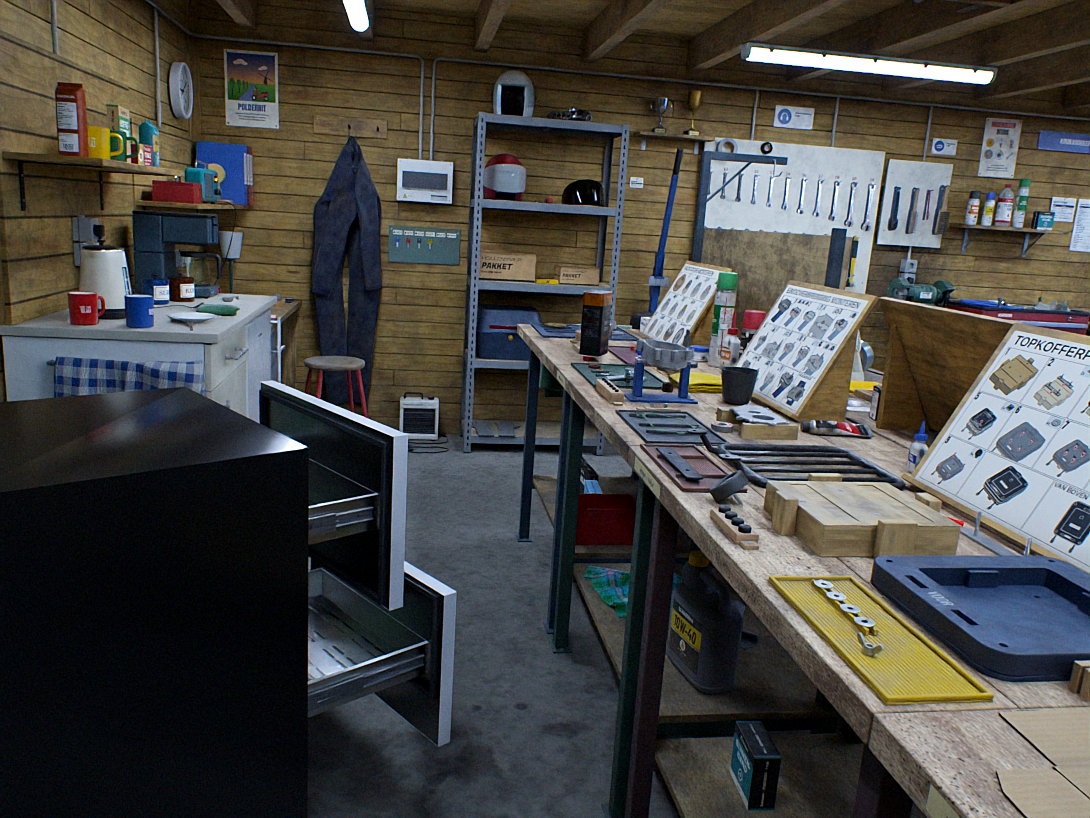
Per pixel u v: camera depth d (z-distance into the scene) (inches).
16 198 95.47
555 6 165.59
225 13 172.90
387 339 192.64
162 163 150.58
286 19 174.83
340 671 68.96
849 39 164.85
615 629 86.72
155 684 56.23
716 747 68.10
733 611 75.01
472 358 180.41
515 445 193.74
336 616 84.19
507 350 182.54
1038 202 209.01
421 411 191.05
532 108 176.14
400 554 67.92
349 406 194.73
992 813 25.27
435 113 183.30
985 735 29.28
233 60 174.97
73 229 111.49
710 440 67.20
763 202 196.71
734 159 130.36
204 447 58.79
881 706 30.67
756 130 194.65
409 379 195.45
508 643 103.94
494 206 174.11
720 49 167.80
